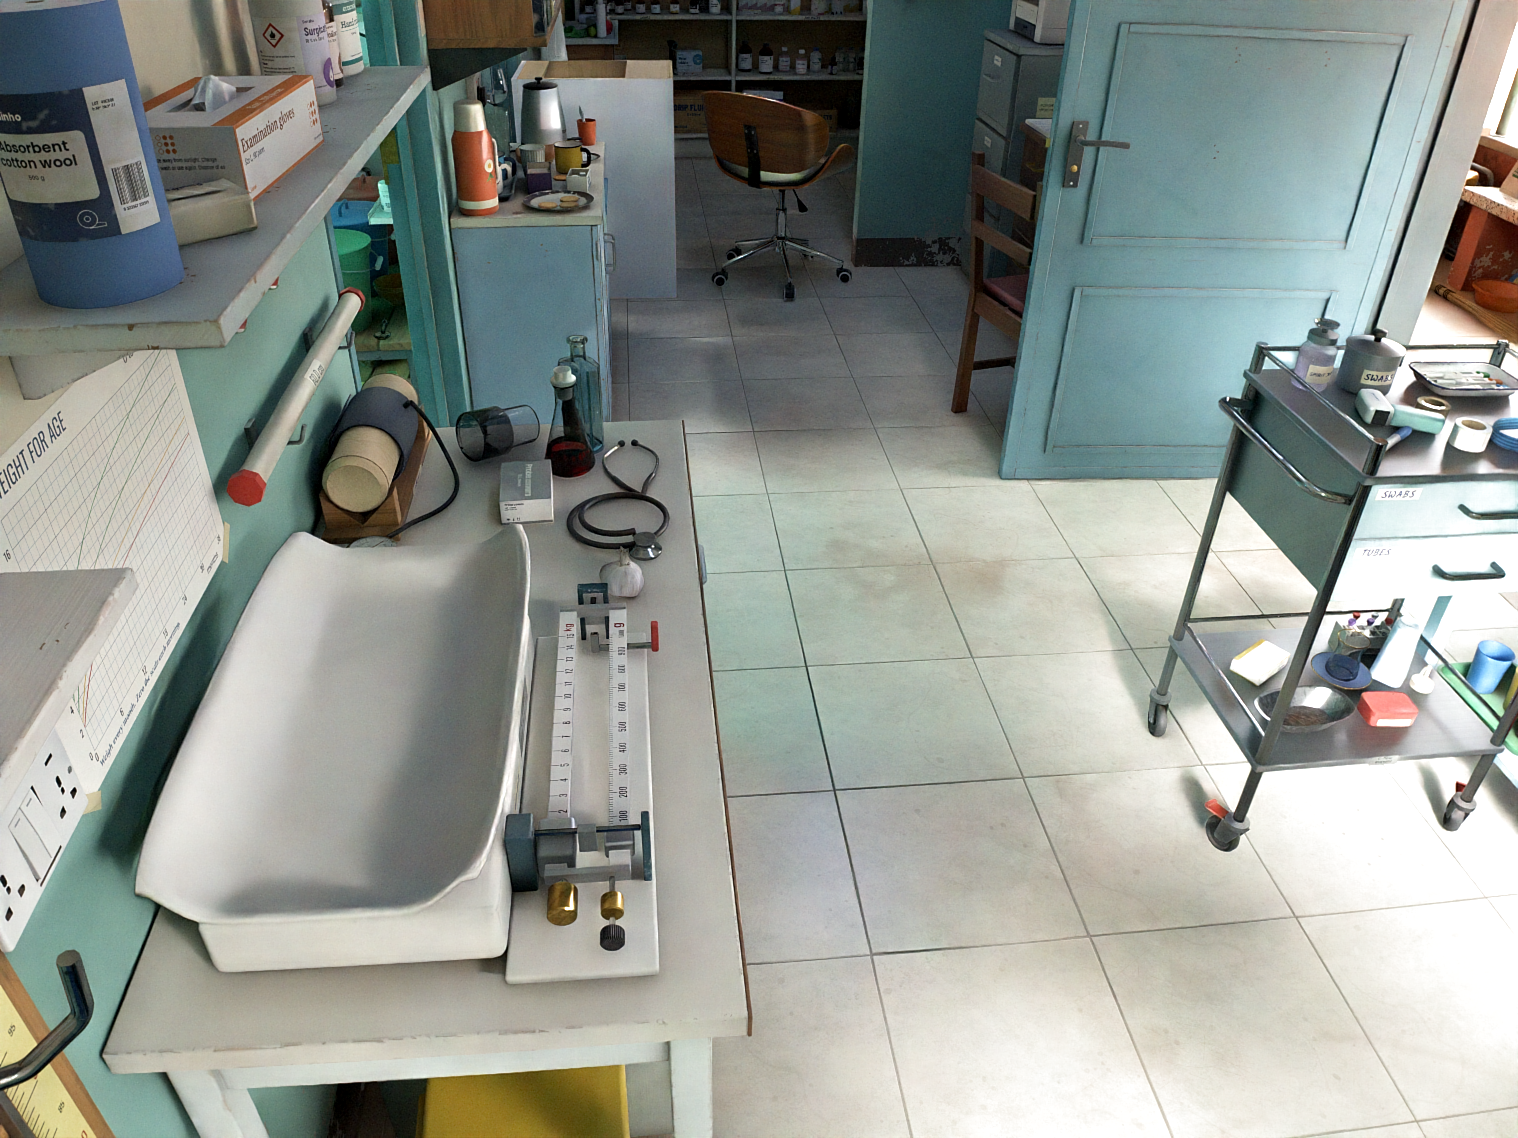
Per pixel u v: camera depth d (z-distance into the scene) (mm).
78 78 668
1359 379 1876
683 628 1401
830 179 6236
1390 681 2171
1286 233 2952
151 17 1080
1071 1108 1694
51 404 877
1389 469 1666
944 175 4783
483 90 3243
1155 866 2105
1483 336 4467
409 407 1688
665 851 1096
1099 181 2846
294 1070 976
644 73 4201
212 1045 905
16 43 642
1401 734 2058
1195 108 2758
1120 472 3351
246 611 1129
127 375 1013
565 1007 946
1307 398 1875
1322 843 2155
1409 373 1977
